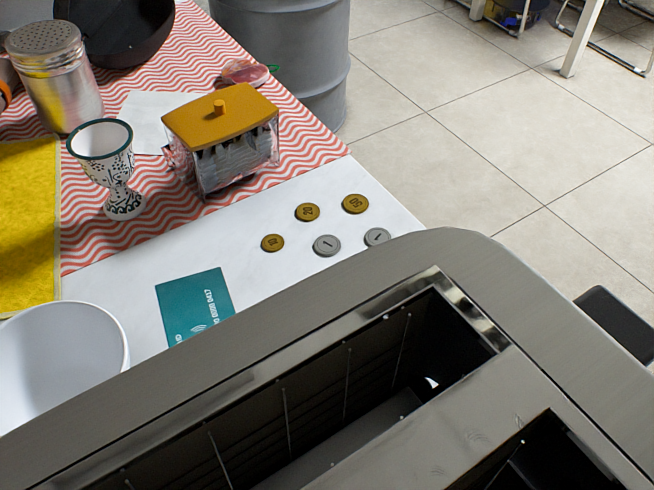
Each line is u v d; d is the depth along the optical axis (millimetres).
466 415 170
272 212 490
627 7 2677
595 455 163
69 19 617
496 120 2046
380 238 469
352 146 1925
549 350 187
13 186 501
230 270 446
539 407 172
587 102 2141
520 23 2540
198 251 458
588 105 2127
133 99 598
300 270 447
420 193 1775
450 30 2496
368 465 159
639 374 182
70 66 505
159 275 441
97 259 449
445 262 212
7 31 653
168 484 184
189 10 738
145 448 161
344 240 470
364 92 2148
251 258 454
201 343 186
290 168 528
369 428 241
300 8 1528
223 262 451
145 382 176
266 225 479
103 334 360
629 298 1514
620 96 2175
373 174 1830
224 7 1577
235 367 180
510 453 182
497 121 2042
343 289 202
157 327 408
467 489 185
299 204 497
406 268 210
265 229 476
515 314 197
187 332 405
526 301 201
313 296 200
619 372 182
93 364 374
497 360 183
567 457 267
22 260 444
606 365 184
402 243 218
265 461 225
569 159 1906
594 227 1691
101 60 604
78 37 506
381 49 2368
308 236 472
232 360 182
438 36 2456
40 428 165
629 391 178
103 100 596
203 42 682
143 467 166
